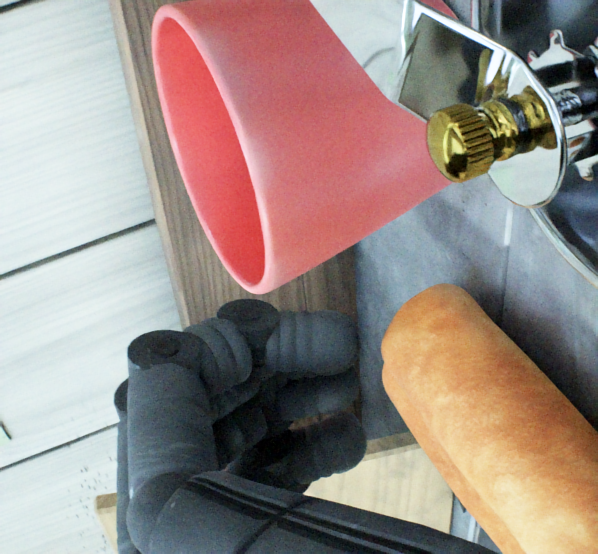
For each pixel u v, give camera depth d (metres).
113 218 0.436
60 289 0.447
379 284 0.450
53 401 0.491
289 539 0.091
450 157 0.136
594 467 0.260
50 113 0.385
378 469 0.410
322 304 0.485
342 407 0.167
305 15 0.264
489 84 0.141
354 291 0.490
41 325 0.455
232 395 0.150
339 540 0.090
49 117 0.386
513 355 0.302
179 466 0.106
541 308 0.307
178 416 0.114
